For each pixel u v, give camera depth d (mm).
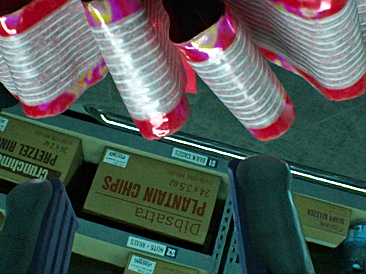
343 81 173
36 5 174
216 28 143
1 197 2055
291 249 95
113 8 148
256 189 107
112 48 155
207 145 390
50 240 108
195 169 2216
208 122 323
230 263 1995
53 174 2165
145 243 2013
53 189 117
